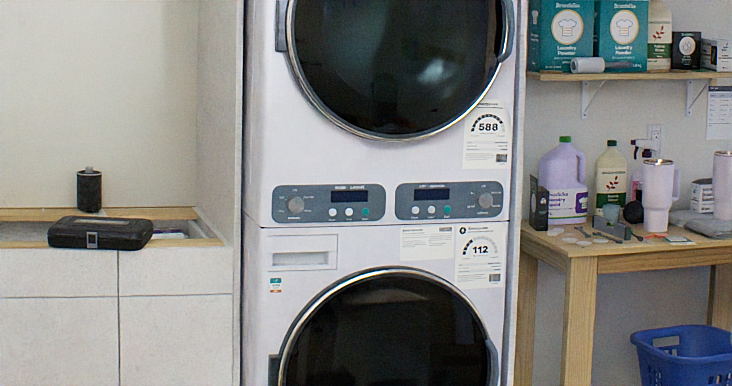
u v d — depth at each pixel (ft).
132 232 12.026
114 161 14.134
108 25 14.074
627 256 13.759
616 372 15.691
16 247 12.013
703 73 15.095
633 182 15.359
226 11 12.772
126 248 12.013
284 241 11.790
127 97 14.148
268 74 11.707
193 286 12.281
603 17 14.977
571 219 14.934
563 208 14.895
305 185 11.801
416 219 12.068
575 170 14.925
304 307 11.794
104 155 14.105
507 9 11.926
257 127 11.922
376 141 11.966
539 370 15.434
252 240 12.067
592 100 15.259
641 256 13.800
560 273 15.450
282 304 11.812
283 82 11.736
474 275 12.247
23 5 13.846
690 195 15.671
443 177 12.136
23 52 13.861
